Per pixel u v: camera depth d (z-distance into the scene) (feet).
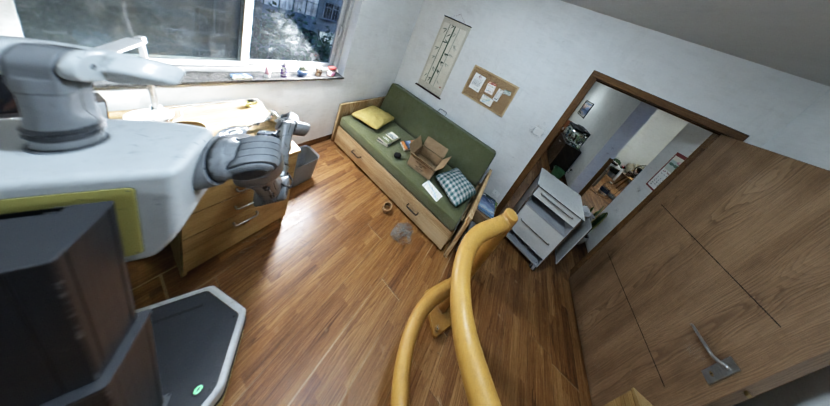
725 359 2.776
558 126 5.985
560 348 4.559
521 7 6.175
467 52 7.177
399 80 8.848
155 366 1.713
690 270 3.663
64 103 0.973
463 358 1.682
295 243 4.210
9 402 0.992
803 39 2.961
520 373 3.905
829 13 2.392
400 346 2.828
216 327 2.542
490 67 6.832
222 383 2.254
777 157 3.423
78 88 1.009
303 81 5.330
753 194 3.445
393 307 3.972
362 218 5.262
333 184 5.771
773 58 3.731
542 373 4.043
